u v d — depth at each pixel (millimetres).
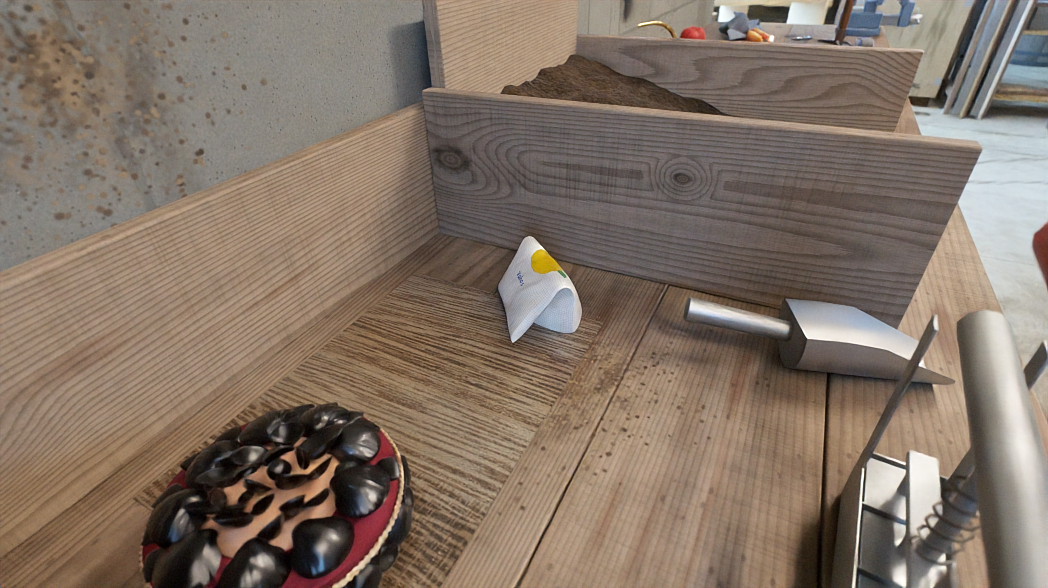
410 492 387
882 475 359
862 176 491
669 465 428
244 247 490
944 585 184
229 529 327
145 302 421
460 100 642
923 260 504
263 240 507
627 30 1400
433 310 610
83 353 390
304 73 535
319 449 362
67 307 374
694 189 569
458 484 415
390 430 462
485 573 358
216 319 482
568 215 657
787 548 368
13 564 372
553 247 693
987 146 3493
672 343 555
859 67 827
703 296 625
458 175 702
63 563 372
